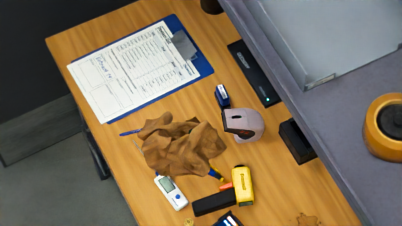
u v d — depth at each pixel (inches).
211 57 91.54
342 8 61.43
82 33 93.20
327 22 60.85
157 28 93.22
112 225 120.20
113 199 122.11
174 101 88.96
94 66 90.93
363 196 54.47
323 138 56.51
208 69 90.67
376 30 60.48
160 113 88.28
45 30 103.27
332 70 58.91
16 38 101.71
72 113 121.53
